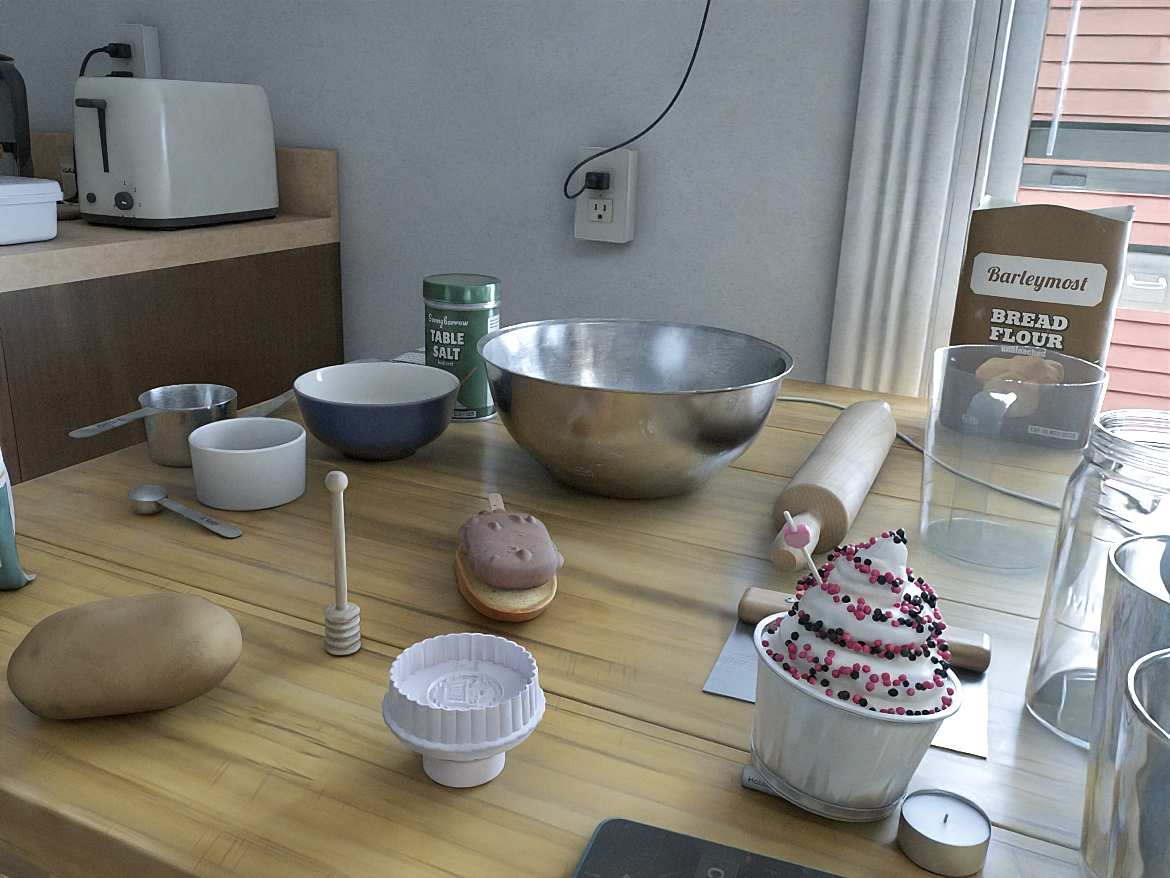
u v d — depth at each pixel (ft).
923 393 4.123
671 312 4.502
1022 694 1.883
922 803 1.493
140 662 1.611
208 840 1.430
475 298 3.235
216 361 4.527
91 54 5.120
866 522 2.661
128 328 4.059
